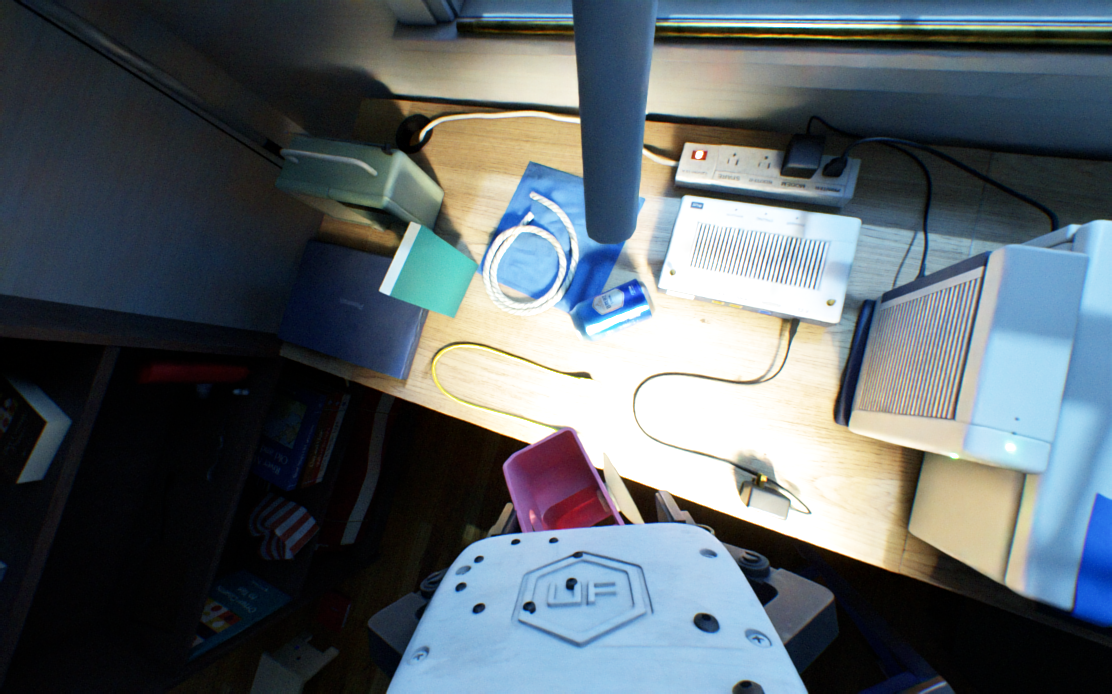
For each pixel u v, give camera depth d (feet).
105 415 2.721
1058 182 1.583
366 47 2.239
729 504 1.737
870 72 1.502
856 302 1.713
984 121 1.622
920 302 1.360
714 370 1.827
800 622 0.376
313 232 3.984
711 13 1.512
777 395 1.745
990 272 1.080
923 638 3.403
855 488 1.623
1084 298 1.112
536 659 0.276
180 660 2.775
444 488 4.761
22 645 2.615
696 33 1.482
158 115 2.673
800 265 1.678
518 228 2.114
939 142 1.790
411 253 1.690
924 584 3.450
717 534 3.925
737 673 0.253
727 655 0.267
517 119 2.293
